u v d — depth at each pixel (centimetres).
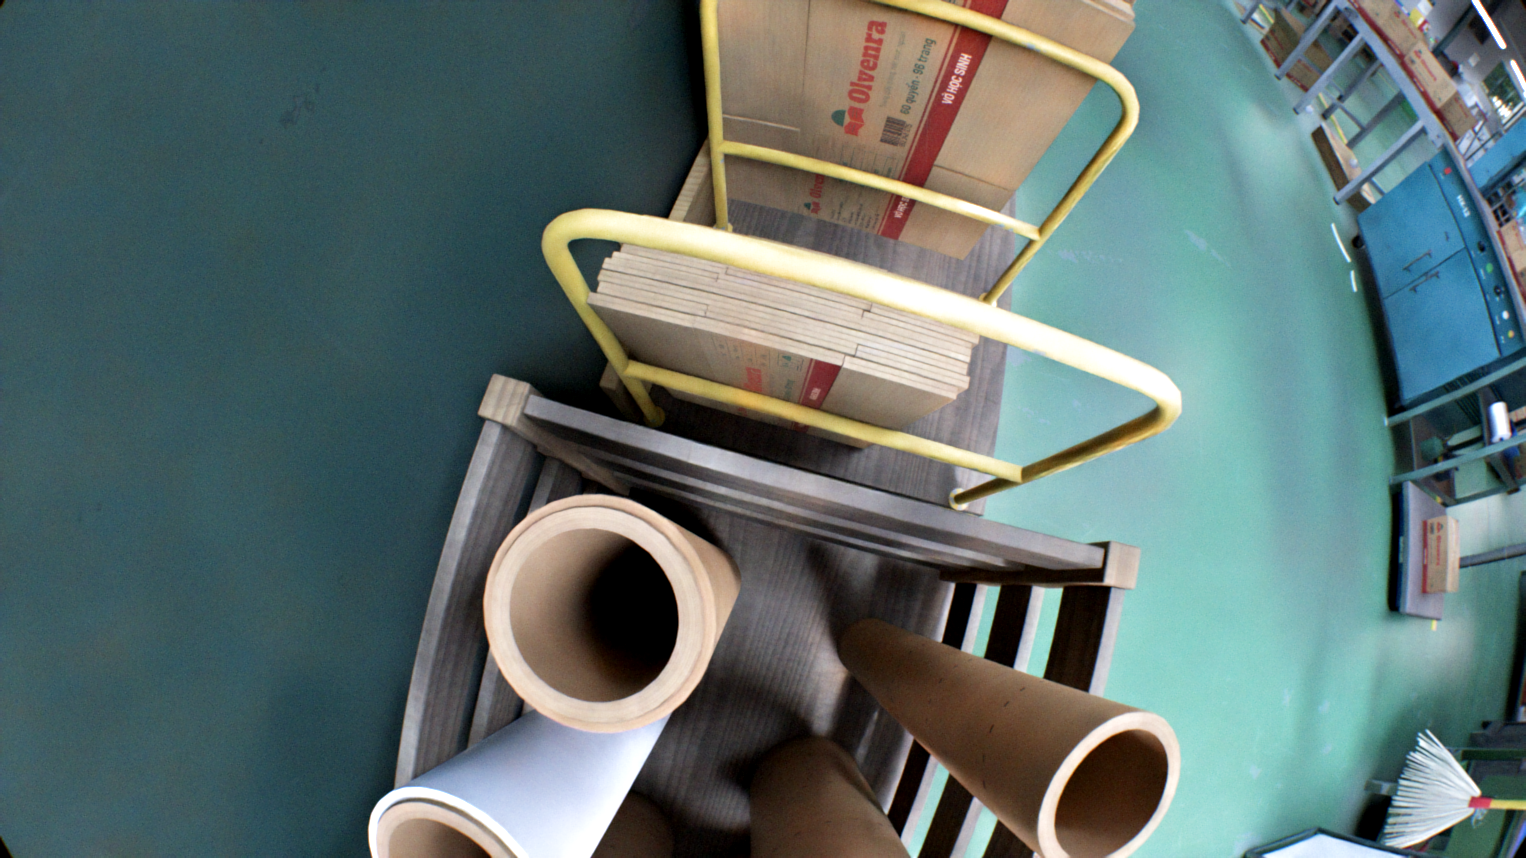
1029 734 22.8
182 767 12.6
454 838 22.4
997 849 37.5
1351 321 108.8
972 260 92.4
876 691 51.8
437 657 36.8
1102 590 40.1
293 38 14.0
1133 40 139.0
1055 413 95.3
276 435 21.9
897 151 68.4
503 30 29.2
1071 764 18.8
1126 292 103.9
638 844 55.4
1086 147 116.7
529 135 38.6
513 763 24.0
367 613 32.6
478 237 37.2
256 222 16.9
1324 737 72.2
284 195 18.1
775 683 76.2
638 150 61.8
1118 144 47.3
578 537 24.1
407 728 34.1
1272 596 84.6
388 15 19.0
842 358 40.6
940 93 54.5
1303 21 214.4
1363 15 75.3
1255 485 92.1
